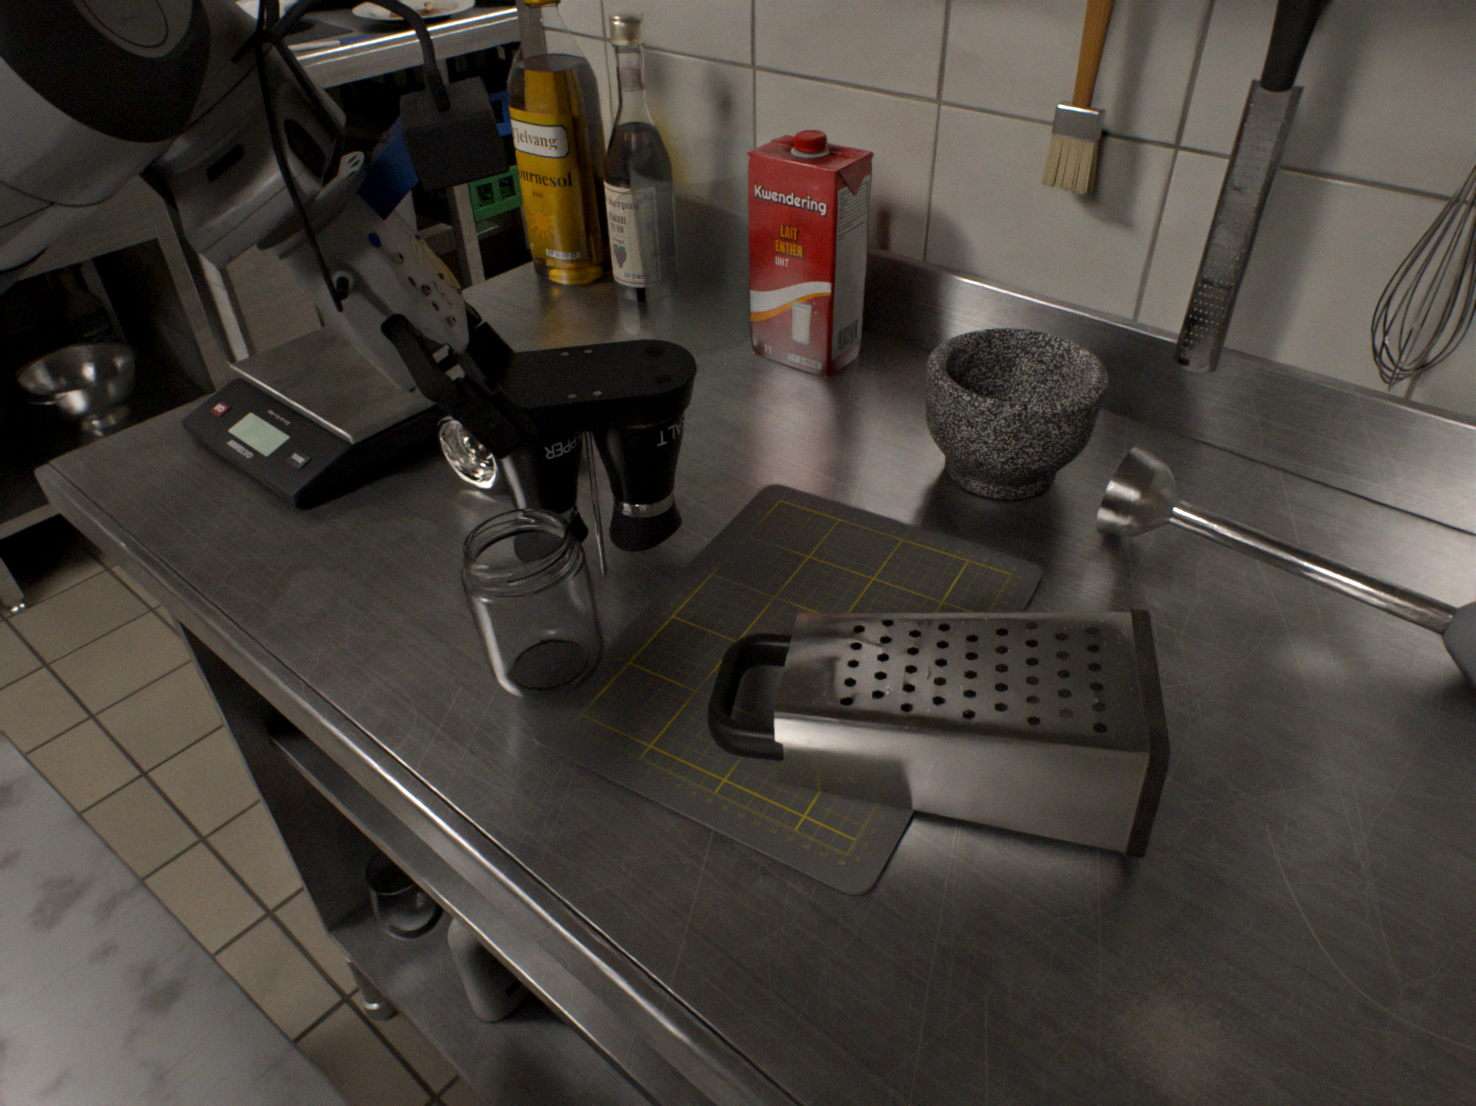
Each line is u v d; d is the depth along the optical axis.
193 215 0.463
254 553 0.748
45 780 0.543
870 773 0.538
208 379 2.202
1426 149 0.654
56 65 0.366
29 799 0.533
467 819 0.560
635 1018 0.489
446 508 0.787
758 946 0.495
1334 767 0.572
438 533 0.762
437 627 0.681
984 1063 0.449
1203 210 0.762
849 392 0.912
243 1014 0.439
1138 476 0.692
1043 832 0.529
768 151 0.858
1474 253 0.665
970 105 0.841
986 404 0.712
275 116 0.467
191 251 2.099
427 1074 1.338
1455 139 0.642
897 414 0.880
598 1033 0.846
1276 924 0.498
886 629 0.567
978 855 0.533
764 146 0.868
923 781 0.530
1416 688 0.617
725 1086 0.451
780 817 0.550
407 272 0.540
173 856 1.613
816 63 0.917
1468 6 0.607
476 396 0.569
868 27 0.867
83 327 2.385
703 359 0.967
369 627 0.682
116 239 1.925
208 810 1.681
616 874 0.529
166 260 2.024
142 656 1.973
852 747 0.529
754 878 0.525
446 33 2.184
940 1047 0.455
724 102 1.007
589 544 0.747
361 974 1.331
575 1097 1.154
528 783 0.576
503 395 0.592
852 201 0.850
